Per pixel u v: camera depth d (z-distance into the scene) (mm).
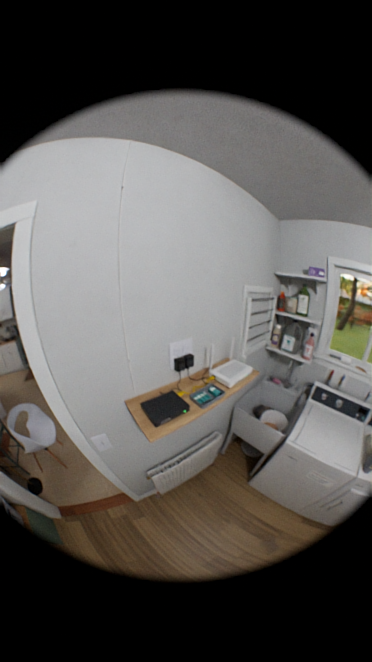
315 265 856
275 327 1298
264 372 1433
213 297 699
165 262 514
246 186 583
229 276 729
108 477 588
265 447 908
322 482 373
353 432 477
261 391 1424
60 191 219
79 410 455
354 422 550
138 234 426
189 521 665
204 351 761
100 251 378
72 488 785
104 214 339
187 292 606
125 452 638
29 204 167
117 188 320
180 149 321
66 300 361
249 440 1047
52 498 535
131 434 630
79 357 425
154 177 365
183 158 375
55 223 261
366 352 612
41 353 330
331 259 710
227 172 478
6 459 591
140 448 693
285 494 606
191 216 510
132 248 432
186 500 902
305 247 873
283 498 610
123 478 686
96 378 475
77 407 448
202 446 1000
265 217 821
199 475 1187
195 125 162
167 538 469
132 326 511
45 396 353
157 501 882
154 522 641
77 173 215
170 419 467
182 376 718
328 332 918
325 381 941
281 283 1167
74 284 363
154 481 723
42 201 199
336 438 527
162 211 440
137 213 396
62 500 579
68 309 371
